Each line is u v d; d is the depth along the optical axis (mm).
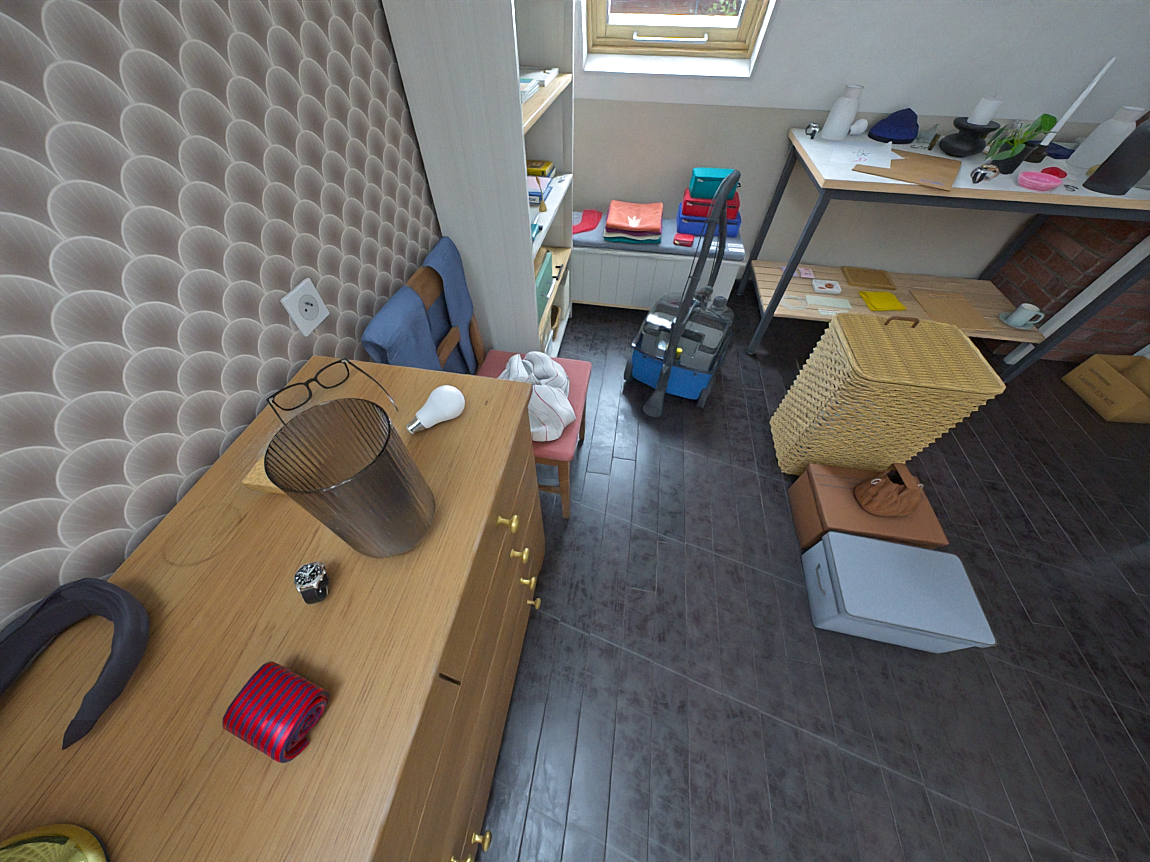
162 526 541
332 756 387
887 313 1951
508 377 1274
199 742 393
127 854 344
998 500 1554
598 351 2130
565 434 1178
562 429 1178
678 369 1699
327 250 798
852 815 979
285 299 708
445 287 1099
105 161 453
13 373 406
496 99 930
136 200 486
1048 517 1508
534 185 1527
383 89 897
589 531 1460
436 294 1108
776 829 962
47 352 428
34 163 401
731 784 1014
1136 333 1922
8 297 396
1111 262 1705
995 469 1649
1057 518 1505
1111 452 1710
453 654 524
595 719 1099
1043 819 976
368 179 888
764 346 2167
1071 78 1546
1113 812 985
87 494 478
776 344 2178
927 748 1063
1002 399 1914
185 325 559
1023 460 1680
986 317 1937
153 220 506
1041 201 1364
